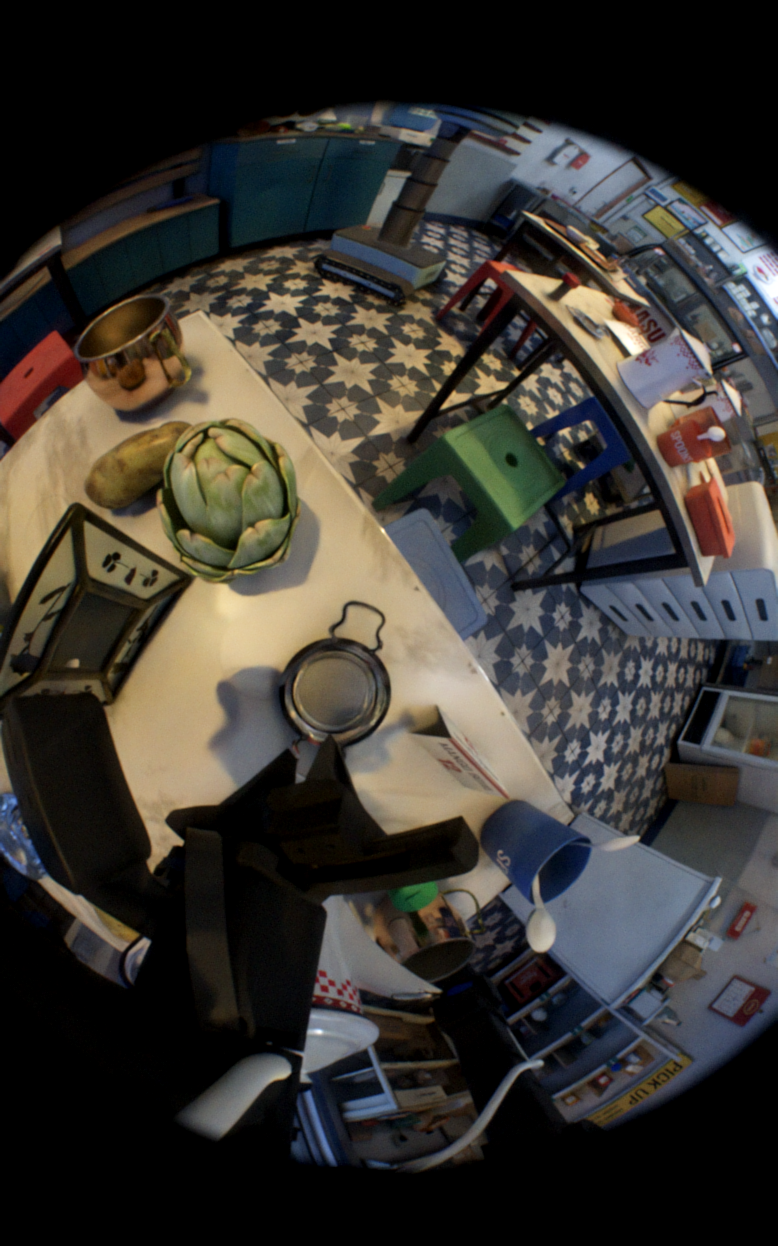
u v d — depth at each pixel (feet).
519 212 1.288
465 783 0.907
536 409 4.066
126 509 0.604
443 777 0.918
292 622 0.770
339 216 2.156
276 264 2.529
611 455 2.877
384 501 3.047
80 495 0.542
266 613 0.748
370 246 2.287
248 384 0.687
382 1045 2.426
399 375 3.318
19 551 0.464
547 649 4.104
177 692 0.676
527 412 3.999
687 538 1.519
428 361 3.444
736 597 2.226
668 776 5.636
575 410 2.842
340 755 0.543
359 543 0.818
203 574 0.513
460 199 2.536
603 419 2.647
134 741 0.630
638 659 4.936
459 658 0.922
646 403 1.336
